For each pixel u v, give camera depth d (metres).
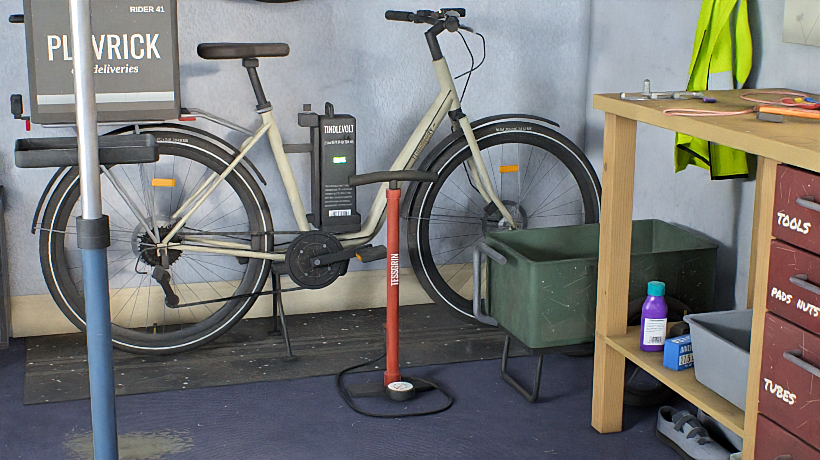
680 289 3.248
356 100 3.977
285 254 3.612
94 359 2.038
